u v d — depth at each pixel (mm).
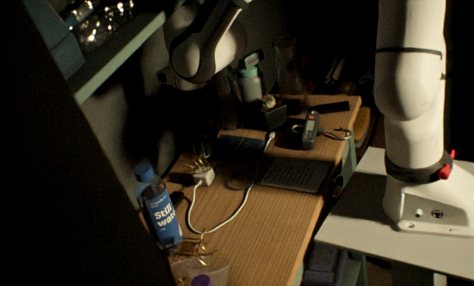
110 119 1282
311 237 1322
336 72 2171
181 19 1165
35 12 871
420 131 1096
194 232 1277
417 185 1156
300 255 1161
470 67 2763
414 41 970
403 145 1117
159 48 1450
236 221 1277
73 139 246
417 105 977
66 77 904
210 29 1043
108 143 1280
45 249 209
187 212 1338
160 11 1068
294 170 1372
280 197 1311
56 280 212
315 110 1558
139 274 278
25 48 225
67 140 239
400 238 1186
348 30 2886
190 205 1356
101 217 251
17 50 217
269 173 1383
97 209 249
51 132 226
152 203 1146
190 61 1077
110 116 1282
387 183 1228
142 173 1123
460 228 1162
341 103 1551
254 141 1484
